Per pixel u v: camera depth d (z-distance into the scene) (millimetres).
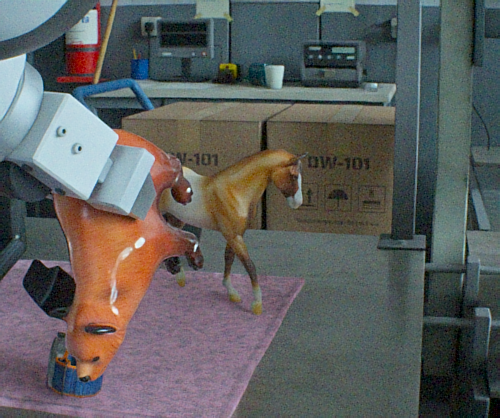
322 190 1726
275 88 3145
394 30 3511
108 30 3352
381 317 790
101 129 434
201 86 3274
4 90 387
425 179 3657
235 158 1734
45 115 415
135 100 3215
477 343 1177
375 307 819
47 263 952
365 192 1708
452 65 1431
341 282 900
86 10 292
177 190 521
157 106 3201
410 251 1024
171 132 1752
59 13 271
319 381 646
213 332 740
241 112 1886
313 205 1736
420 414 2380
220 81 3458
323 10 3596
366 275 925
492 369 1166
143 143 507
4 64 386
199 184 796
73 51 3672
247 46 3700
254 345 710
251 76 3289
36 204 3959
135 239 474
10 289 855
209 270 944
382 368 669
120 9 3785
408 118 1033
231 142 1728
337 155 1704
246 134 1718
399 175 1050
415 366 672
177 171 524
